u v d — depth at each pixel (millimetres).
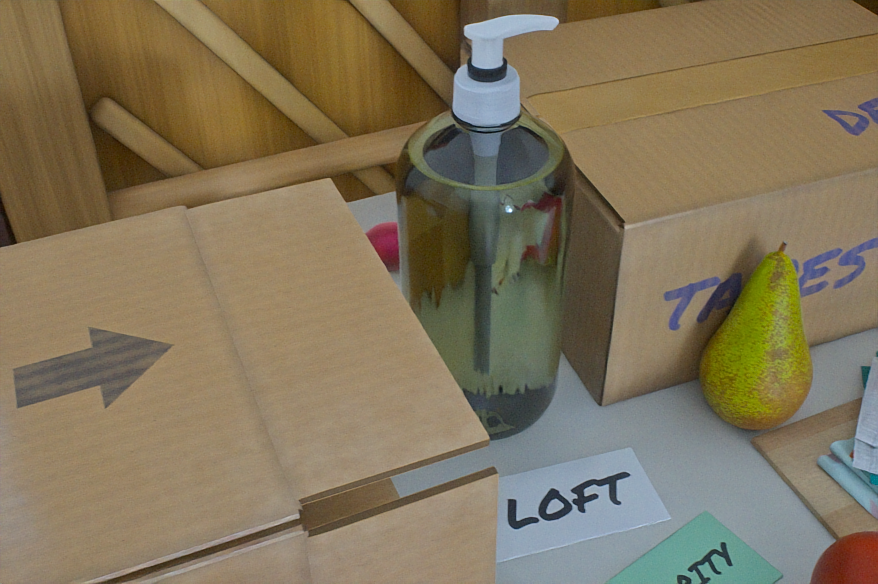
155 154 755
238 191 764
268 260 430
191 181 751
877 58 634
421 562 362
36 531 318
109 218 729
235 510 324
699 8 701
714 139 558
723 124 571
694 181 524
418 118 852
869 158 541
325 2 755
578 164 539
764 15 691
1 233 699
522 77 620
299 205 464
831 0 711
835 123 571
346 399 363
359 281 418
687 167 535
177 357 382
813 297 582
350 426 353
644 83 610
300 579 340
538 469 541
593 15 859
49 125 668
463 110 454
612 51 647
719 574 486
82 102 670
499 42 439
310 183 479
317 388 368
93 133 744
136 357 383
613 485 531
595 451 553
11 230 722
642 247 507
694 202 509
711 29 673
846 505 513
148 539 315
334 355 382
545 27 450
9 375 376
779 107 586
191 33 716
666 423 568
